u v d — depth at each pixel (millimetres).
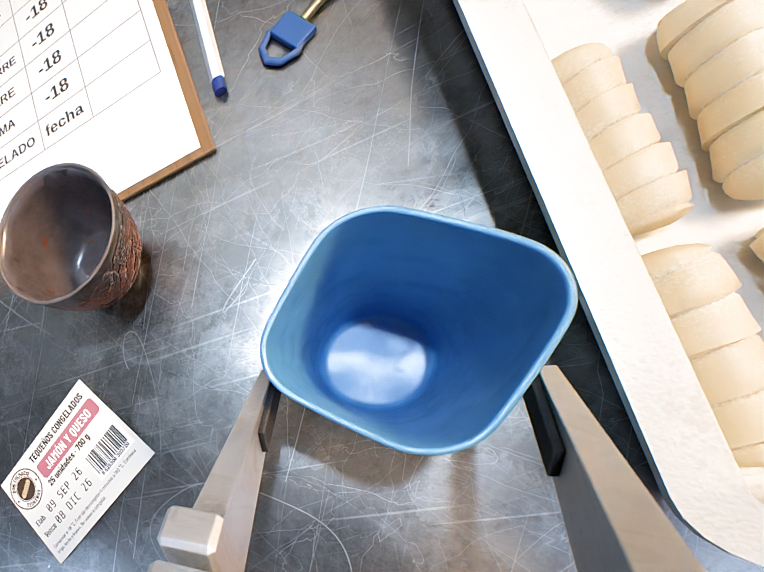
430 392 186
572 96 169
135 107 286
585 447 97
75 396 294
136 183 282
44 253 277
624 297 143
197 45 273
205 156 262
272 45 249
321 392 191
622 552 78
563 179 153
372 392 208
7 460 322
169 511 115
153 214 278
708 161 161
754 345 142
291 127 240
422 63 212
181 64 273
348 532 212
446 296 161
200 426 252
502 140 194
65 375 303
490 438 188
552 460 105
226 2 265
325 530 217
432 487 197
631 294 143
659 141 168
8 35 352
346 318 211
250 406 148
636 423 141
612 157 161
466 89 202
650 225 158
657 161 154
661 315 139
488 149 197
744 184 149
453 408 146
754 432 139
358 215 133
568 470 101
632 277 143
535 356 112
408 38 216
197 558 106
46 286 272
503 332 138
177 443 258
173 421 261
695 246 151
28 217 257
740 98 148
